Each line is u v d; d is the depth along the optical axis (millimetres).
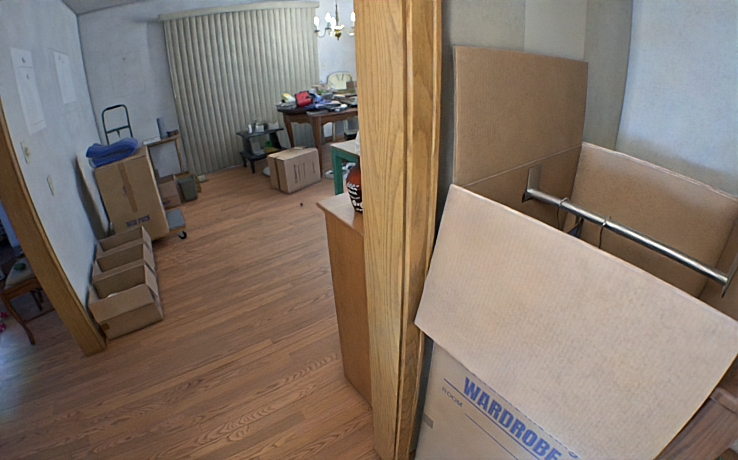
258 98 4323
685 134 896
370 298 772
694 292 660
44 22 1547
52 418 1162
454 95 510
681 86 848
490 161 612
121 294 1671
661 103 939
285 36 4149
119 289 1882
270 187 3742
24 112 1224
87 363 1527
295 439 1263
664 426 290
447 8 447
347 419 1352
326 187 3655
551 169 784
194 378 1525
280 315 1953
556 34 635
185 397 1418
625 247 826
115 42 3021
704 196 591
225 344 1743
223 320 1911
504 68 550
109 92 3229
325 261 2434
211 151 4245
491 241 517
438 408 850
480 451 738
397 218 582
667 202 685
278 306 2023
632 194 769
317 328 1856
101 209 2735
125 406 1323
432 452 973
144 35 3196
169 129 3879
